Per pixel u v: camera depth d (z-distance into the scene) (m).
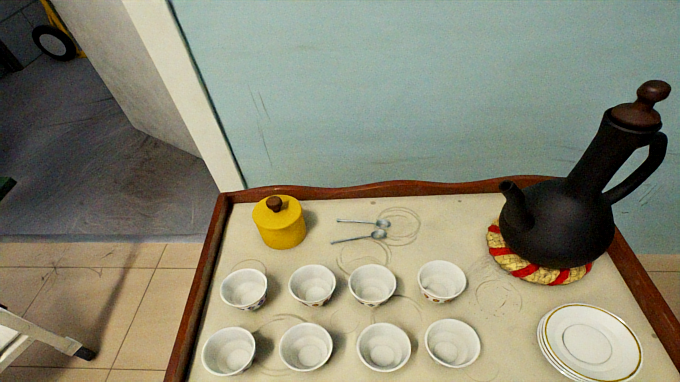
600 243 0.443
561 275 0.491
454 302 0.503
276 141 0.739
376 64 0.593
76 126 1.626
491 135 0.707
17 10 1.989
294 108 0.670
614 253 0.530
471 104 0.650
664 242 0.995
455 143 0.727
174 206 1.269
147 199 1.299
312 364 0.453
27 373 0.912
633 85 0.608
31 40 2.070
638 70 0.586
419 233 0.585
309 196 0.637
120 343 0.952
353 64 0.594
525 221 0.439
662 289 0.976
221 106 0.673
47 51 2.005
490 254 0.552
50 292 1.065
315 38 0.561
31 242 1.193
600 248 0.446
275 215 0.539
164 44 0.564
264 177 0.832
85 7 1.069
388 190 0.626
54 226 1.235
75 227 1.228
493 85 0.617
